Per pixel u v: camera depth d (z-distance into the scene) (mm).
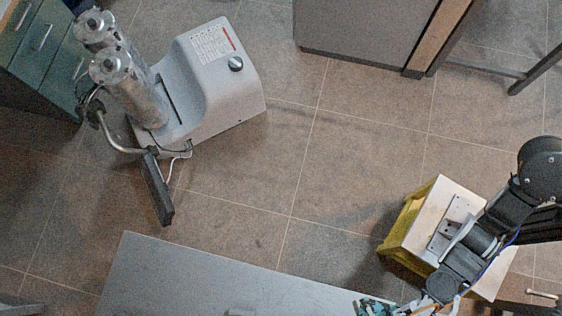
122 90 1333
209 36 1739
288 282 942
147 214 1868
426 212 1365
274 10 2201
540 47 2082
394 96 2017
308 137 1963
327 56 2090
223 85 1666
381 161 1914
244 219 1848
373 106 2004
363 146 1940
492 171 1881
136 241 982
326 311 919
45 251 1828
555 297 870
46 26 1596
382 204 1850
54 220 1872
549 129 1938
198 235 1831
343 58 2068
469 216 1319
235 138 1973
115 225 1857
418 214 1364
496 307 1542
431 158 1911
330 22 1785
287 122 1991
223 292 939
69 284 1779
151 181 1467
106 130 1431
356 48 1932
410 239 1339
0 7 1356
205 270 956
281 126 1985
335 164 1916
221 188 1897
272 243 1810
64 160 1965
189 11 2217
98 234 1846
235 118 1891
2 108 2067
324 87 2044
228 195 1885
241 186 1897
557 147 653
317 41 1961
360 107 2004
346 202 1858
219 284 945
